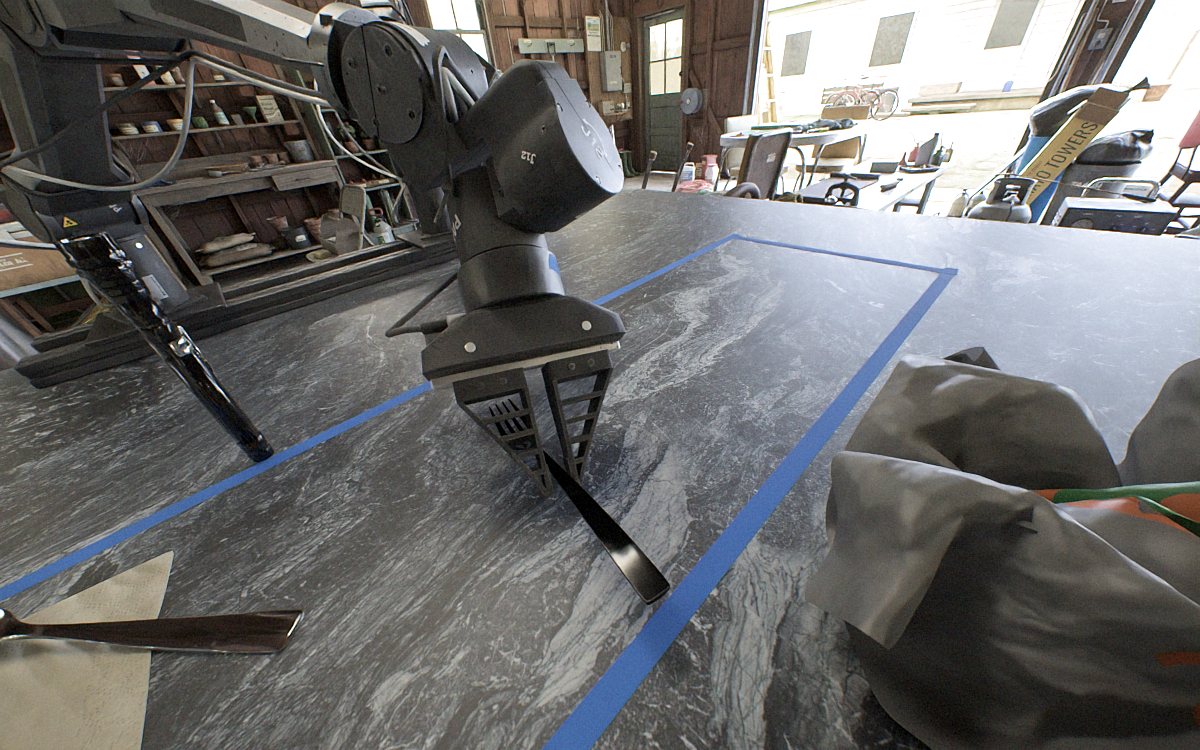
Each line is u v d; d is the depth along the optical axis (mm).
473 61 228
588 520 202
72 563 242
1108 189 2609
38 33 252
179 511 269
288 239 3666
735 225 703
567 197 207
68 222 411
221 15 220
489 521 241
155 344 240
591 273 571
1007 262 477
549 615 193
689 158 6135
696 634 181
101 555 245
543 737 156
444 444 301
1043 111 2856
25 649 201
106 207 433
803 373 334
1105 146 2531
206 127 3313
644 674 170
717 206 827
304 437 322
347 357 428
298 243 3698
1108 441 249
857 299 434
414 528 241
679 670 170
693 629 183
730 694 162
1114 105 2570
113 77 2910
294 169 3427
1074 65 3133
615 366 367
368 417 336
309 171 3482
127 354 463
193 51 314
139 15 239
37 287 2742
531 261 225
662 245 647
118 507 277
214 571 229
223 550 240
